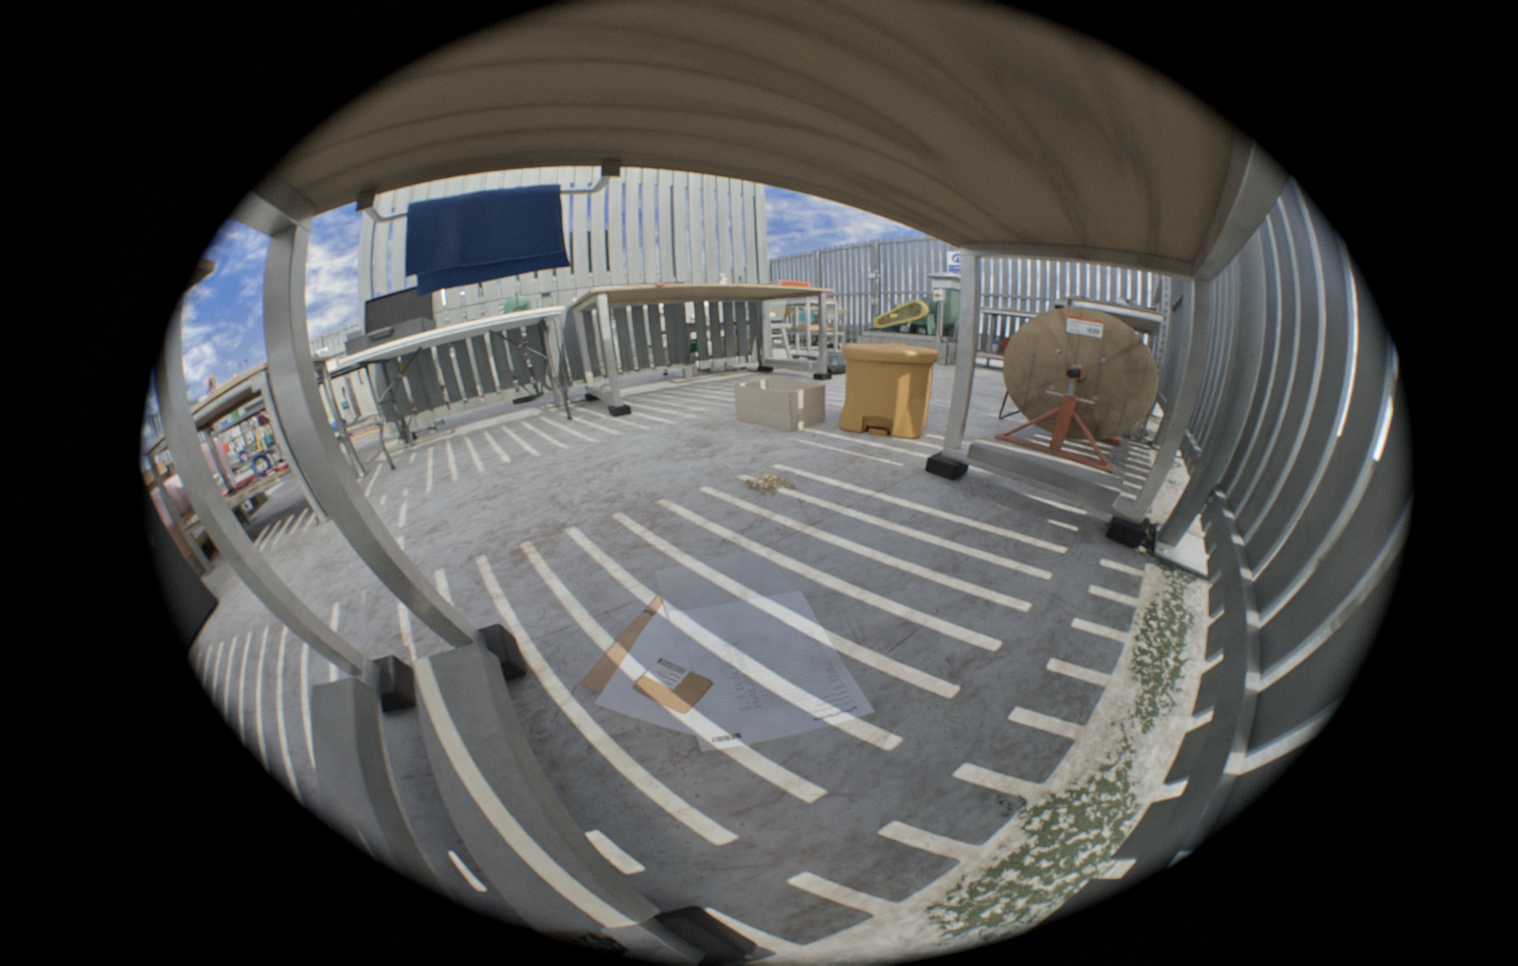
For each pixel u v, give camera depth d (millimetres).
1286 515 156
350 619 363
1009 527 723
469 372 1673
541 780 159
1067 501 809
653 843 151
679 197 1840
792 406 1344
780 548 704
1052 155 154
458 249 222
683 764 274
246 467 1959
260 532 515
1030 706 307
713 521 804
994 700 333
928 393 1255
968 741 279
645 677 399
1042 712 292
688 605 547
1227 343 461
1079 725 249
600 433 1482
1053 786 171
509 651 373
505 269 295
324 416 170
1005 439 1213
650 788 233
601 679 391
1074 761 196
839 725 333
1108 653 351
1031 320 1015
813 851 151
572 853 74
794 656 448
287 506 776
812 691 389
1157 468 515
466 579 566
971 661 407
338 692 131
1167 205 140
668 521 806
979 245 613
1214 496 410
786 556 679
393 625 395
